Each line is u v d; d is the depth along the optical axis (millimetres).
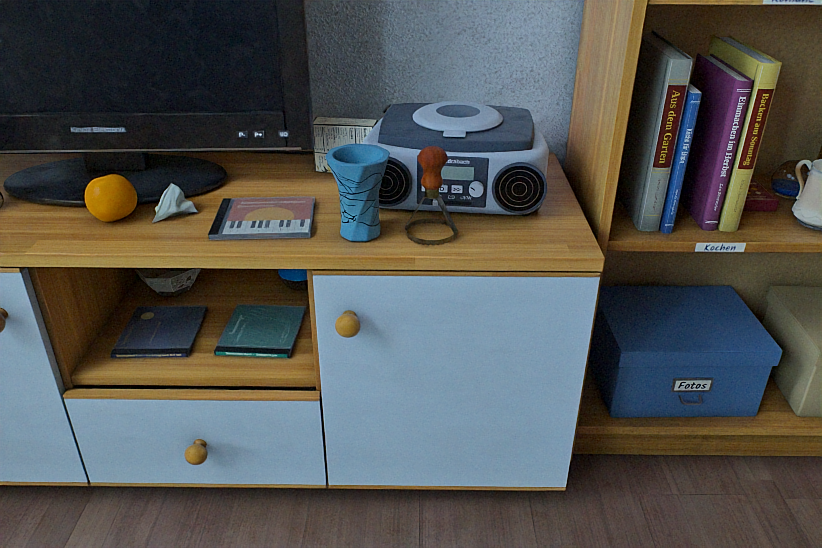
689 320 1287
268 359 1128
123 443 1131
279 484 1175
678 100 1000
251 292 1305
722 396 1263
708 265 1411
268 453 1138
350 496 1233
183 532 1165
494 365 1044
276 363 1119
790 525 1181
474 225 1030
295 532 1165
